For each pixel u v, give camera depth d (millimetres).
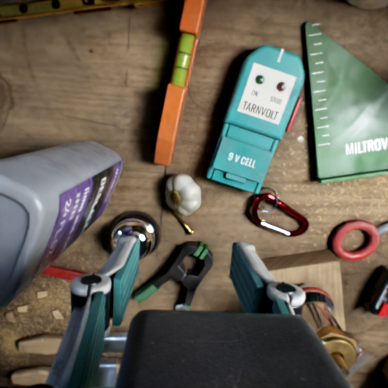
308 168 402
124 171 412
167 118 353
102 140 404
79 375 92
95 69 385
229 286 443
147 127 398
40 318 467
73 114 398
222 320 55
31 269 205
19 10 361
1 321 471
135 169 411
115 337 453
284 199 412
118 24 372
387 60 370
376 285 420
